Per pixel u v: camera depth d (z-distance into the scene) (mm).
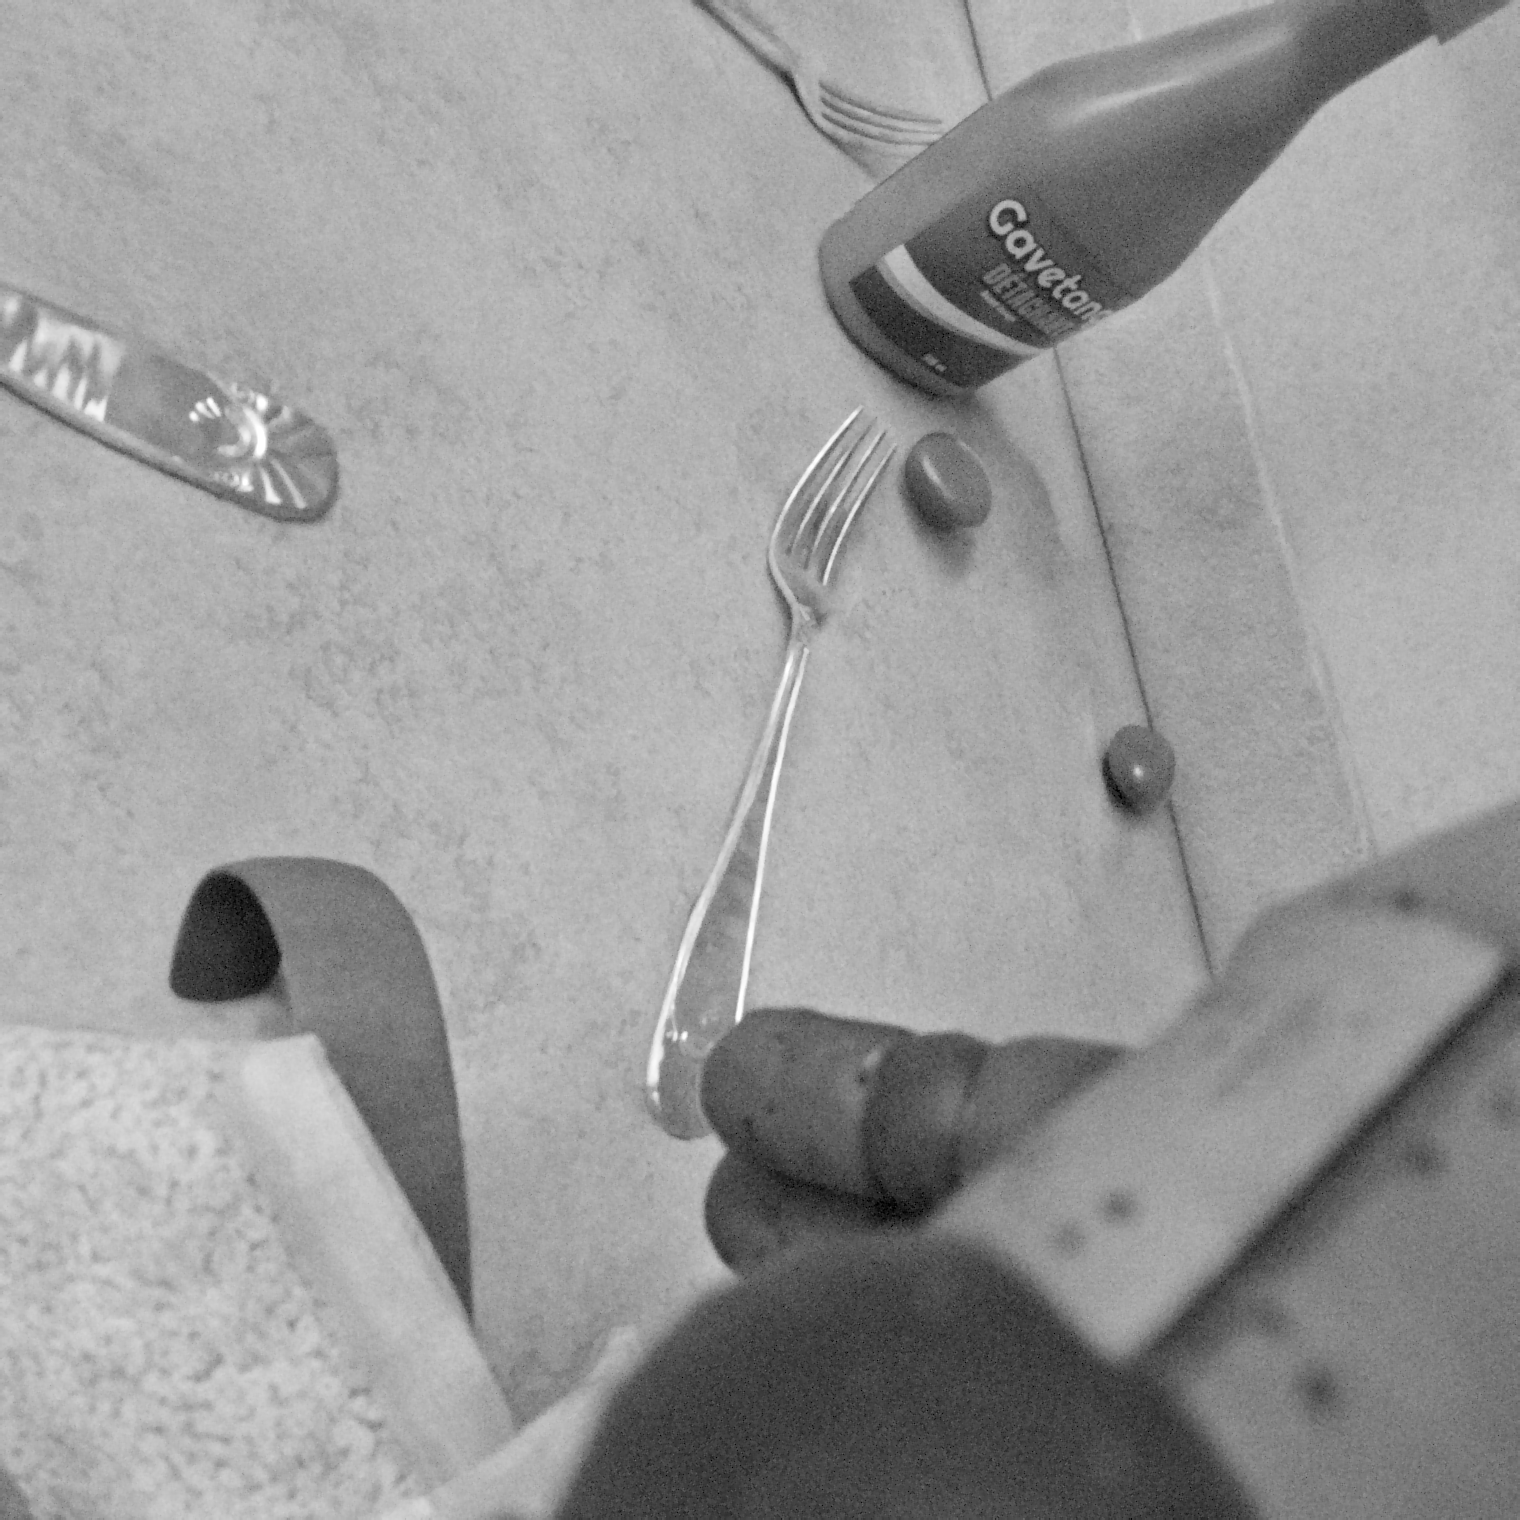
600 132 271
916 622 325
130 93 181
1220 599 415
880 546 321
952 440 329
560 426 236
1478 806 374
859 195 365
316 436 188
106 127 177
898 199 308
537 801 208
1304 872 398
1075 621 410
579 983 206
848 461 292
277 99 202
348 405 198
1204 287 414
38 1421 108
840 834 274
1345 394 398
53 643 153
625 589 239
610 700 228
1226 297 427
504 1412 115
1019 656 369
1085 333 449
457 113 236
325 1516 103
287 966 119
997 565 373
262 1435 102
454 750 198
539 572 222
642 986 216
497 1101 187
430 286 219
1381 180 387
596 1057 204
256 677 174
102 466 164
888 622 314
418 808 189
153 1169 102
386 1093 118
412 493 204
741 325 296
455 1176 121
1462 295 371
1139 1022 371
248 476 178
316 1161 101
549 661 219
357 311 204
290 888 128
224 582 173
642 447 254
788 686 261
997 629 362
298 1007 116
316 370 195
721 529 268
